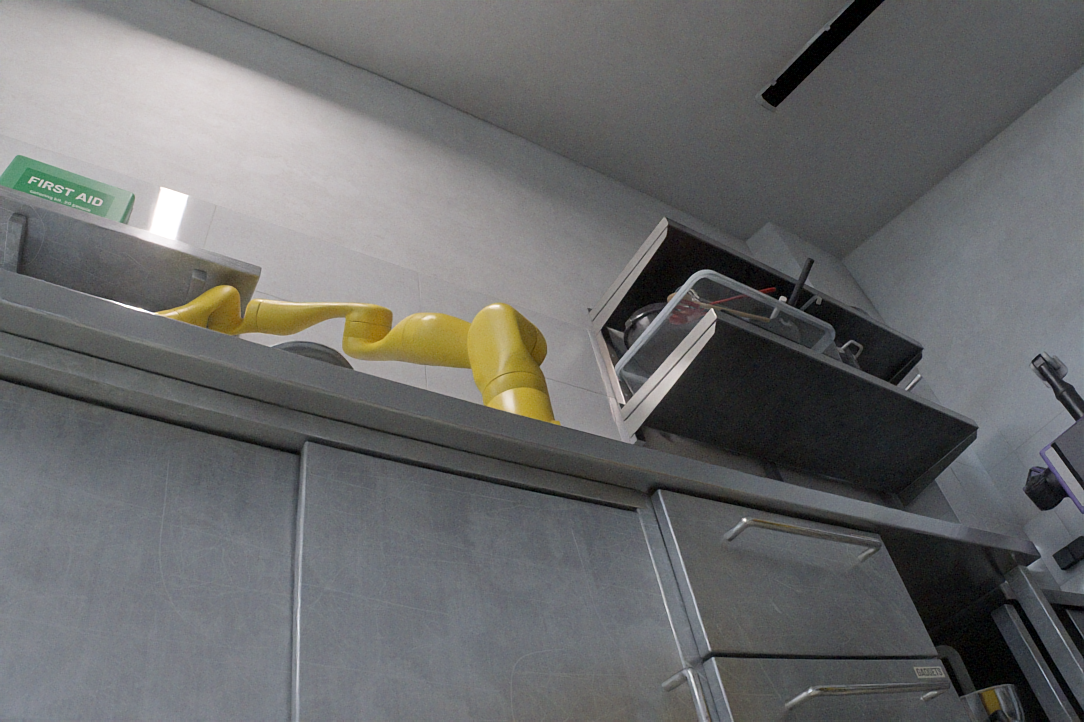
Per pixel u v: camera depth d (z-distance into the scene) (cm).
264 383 63.4
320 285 187.8
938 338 347.1
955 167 359.8
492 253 246.5
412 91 310.2
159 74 217.7
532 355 109.9
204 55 241.0
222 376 62.0
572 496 78.6
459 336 120.6
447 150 285.4
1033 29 290.9
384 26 284.1
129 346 57.8
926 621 141.3
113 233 134.9
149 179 180.8
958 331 337.8
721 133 339.2
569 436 79.3
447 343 120.6
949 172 362.7
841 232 398.4
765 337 195.8
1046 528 273.8
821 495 99.3
